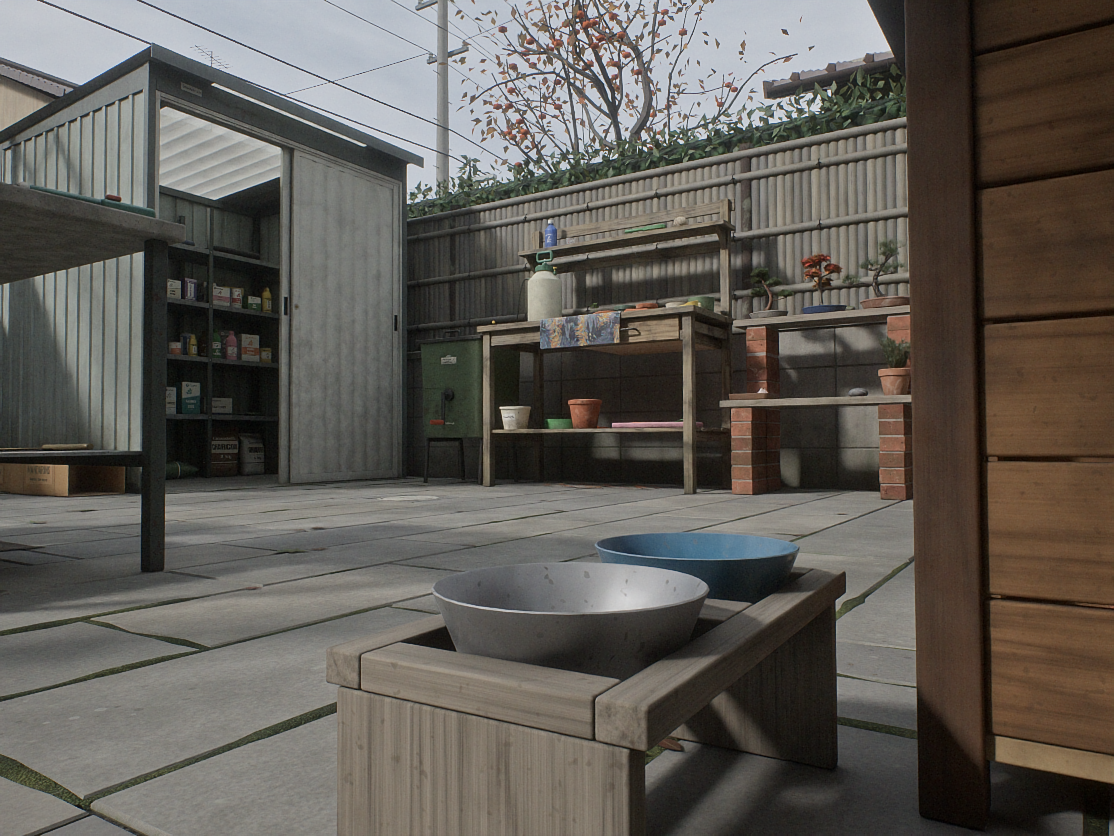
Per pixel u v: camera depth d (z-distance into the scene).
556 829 0.328
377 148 4.907
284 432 4.471
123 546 1.925
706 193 4.364
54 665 0.909
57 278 4.267
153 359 1.554
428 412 4.600
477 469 5.150
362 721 0.384
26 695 0.804
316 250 4.650
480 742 0.348
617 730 0.314
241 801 0.563
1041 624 0.506
